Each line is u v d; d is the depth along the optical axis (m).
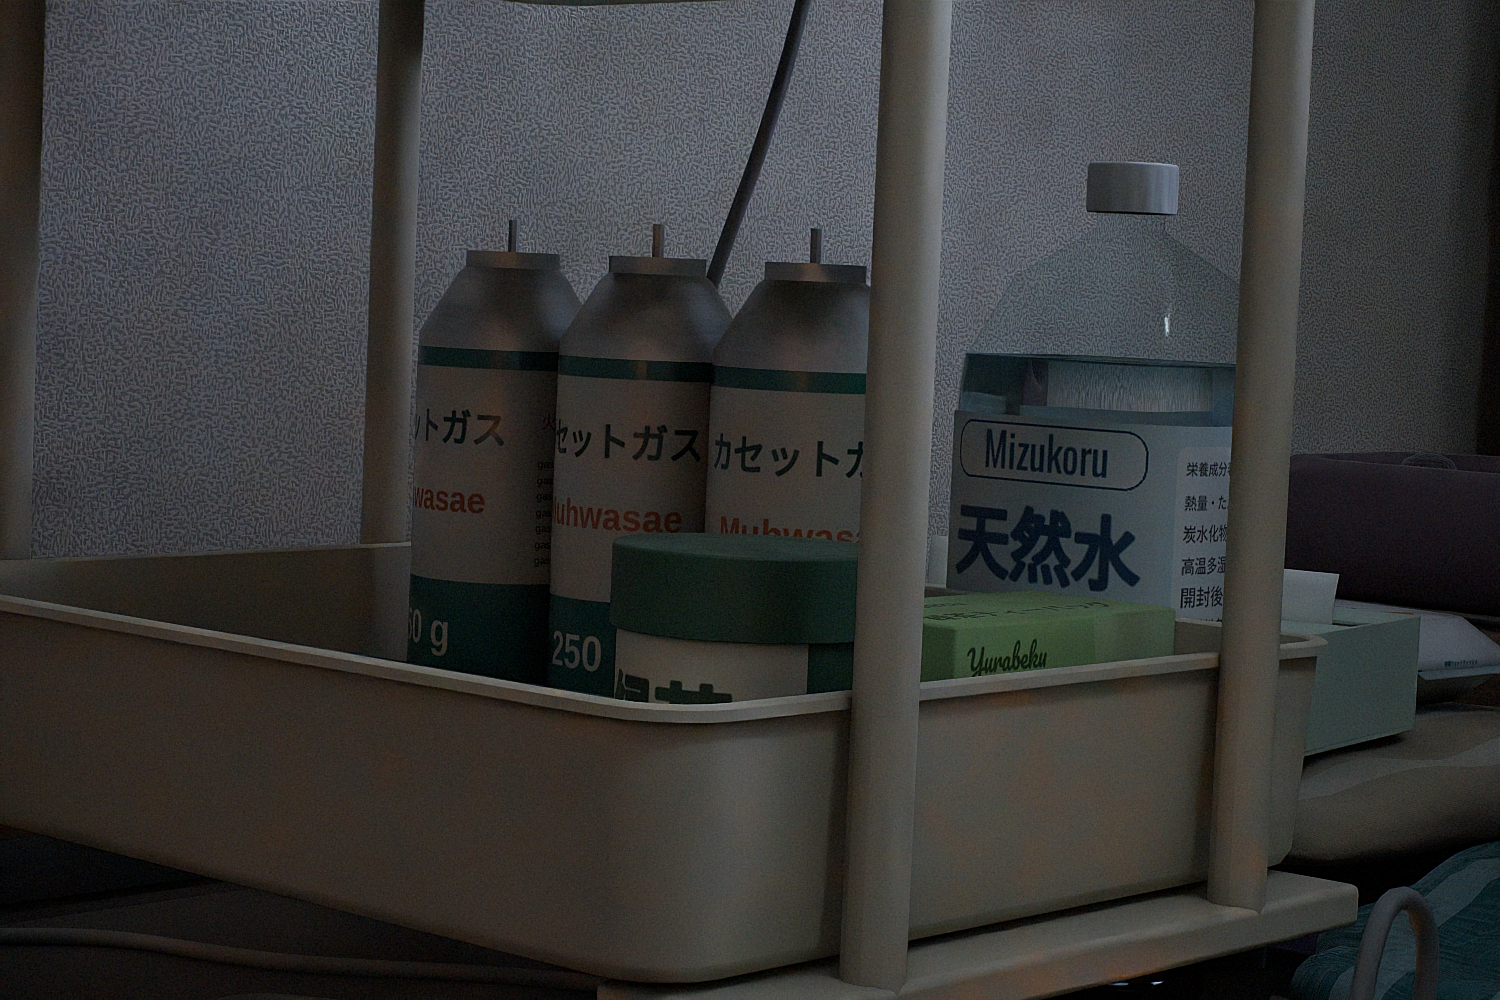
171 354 1.324
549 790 0.823
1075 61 1.779
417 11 1.215
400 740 0.861
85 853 1.304
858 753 0.833
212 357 1.340
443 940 1.223
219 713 0.914
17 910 1.270
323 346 1.386
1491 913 1.099
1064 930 0.919
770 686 0.873
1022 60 1.742
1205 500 1.101
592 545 1.106
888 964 0.835
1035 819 0.913
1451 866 1.128
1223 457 1.106
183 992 1.118
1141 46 1.825
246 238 1.349
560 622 1.119
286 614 1.184
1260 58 0.950
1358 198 2.015
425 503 1.164
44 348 1.276
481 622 1.154
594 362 1.103
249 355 1.355
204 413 1.340
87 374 1.293
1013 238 1.749
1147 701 0.947
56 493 1.286
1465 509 1.674
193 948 1.169
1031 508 1.122
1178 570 1.096
